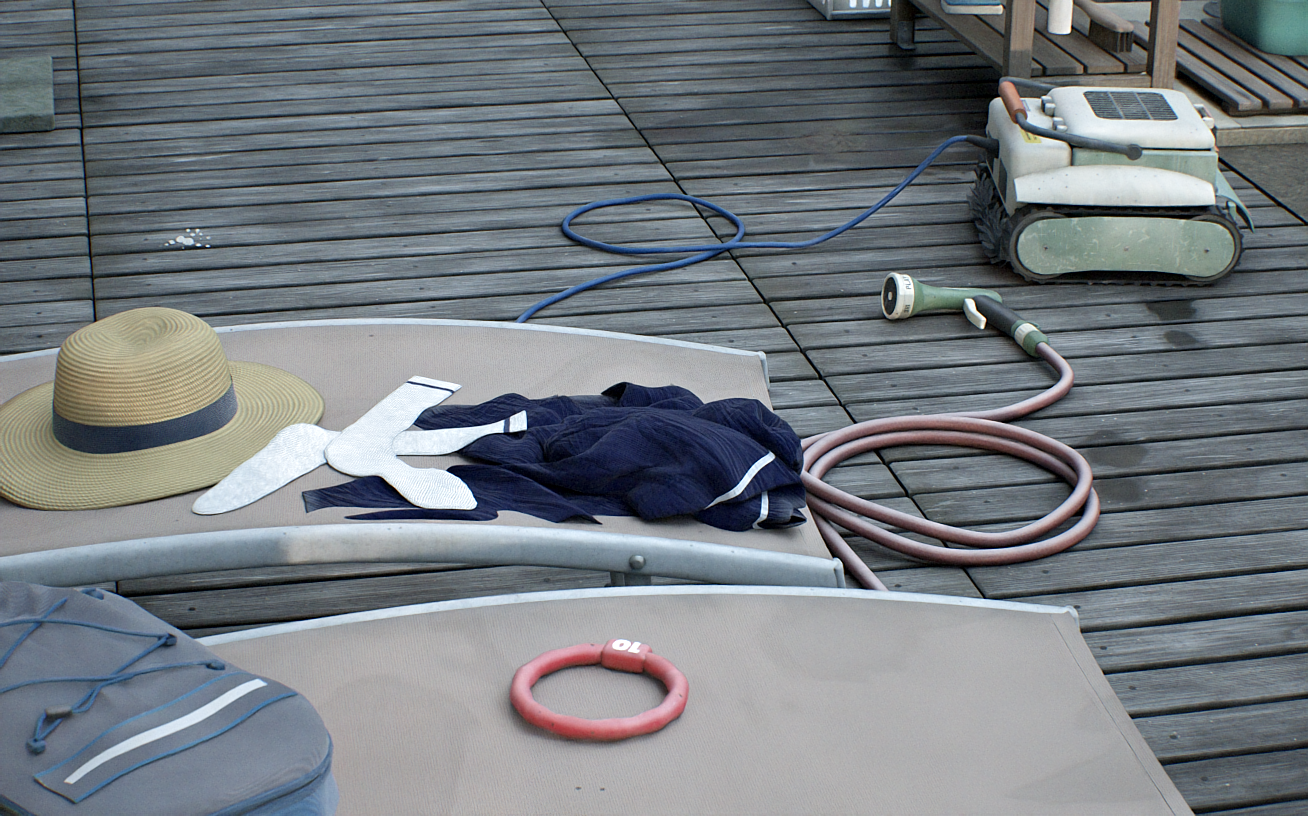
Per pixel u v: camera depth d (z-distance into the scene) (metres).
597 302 3.956
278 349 2.859
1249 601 3.070
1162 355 3.790
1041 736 2.182
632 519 2.518
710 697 2.174
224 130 4.745
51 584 2.413
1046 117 4.168
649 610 2.298
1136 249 4.025
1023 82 4.264
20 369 2.866
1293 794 2.672
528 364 2.857
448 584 3.093
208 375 2.620
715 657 2.237
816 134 4.762
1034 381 3.692
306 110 4.866
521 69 5.138
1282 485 3.376
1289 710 2.831
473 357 2.858
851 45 5.351
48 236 4.217
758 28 5.449
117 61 5.180
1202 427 3.548
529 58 5.218
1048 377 3.706
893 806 2.037
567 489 2.549
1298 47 5.110
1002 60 4.792
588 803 2.012
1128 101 4.163
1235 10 5.216
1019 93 4.724
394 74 5.097
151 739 1.872
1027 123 4.015
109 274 4.053
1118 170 4.015
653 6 5.605
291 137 4.710
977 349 3.801
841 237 4.244
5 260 4.111
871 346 3.805
